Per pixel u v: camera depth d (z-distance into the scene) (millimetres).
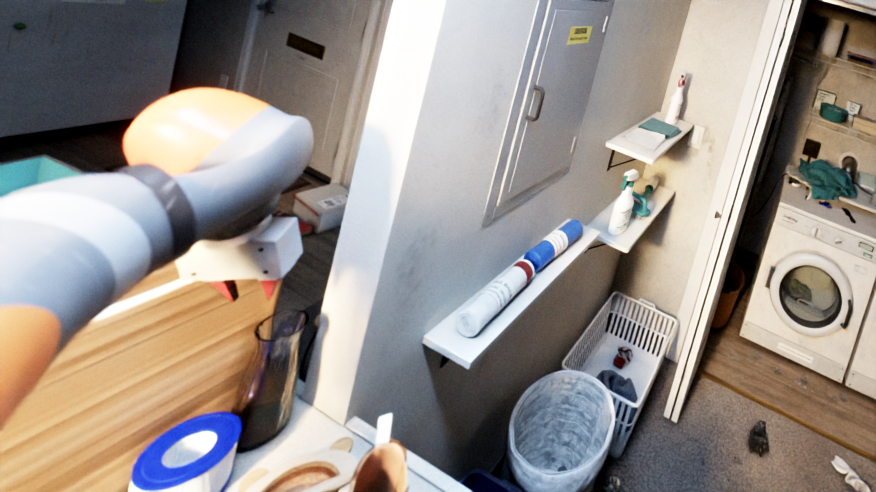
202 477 622
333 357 790
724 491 1654
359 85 2605
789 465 1817
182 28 2978
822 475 1816
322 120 2693
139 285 716
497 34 879
